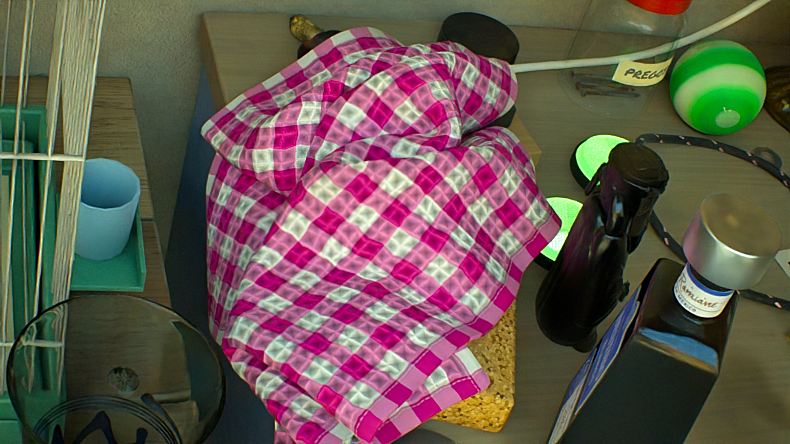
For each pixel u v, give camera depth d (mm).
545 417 689
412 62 738
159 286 769
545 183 831
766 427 723
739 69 869
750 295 791
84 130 533
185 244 968
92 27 512
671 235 826
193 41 902
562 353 726
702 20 1010
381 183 687
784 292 814
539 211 727
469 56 775
